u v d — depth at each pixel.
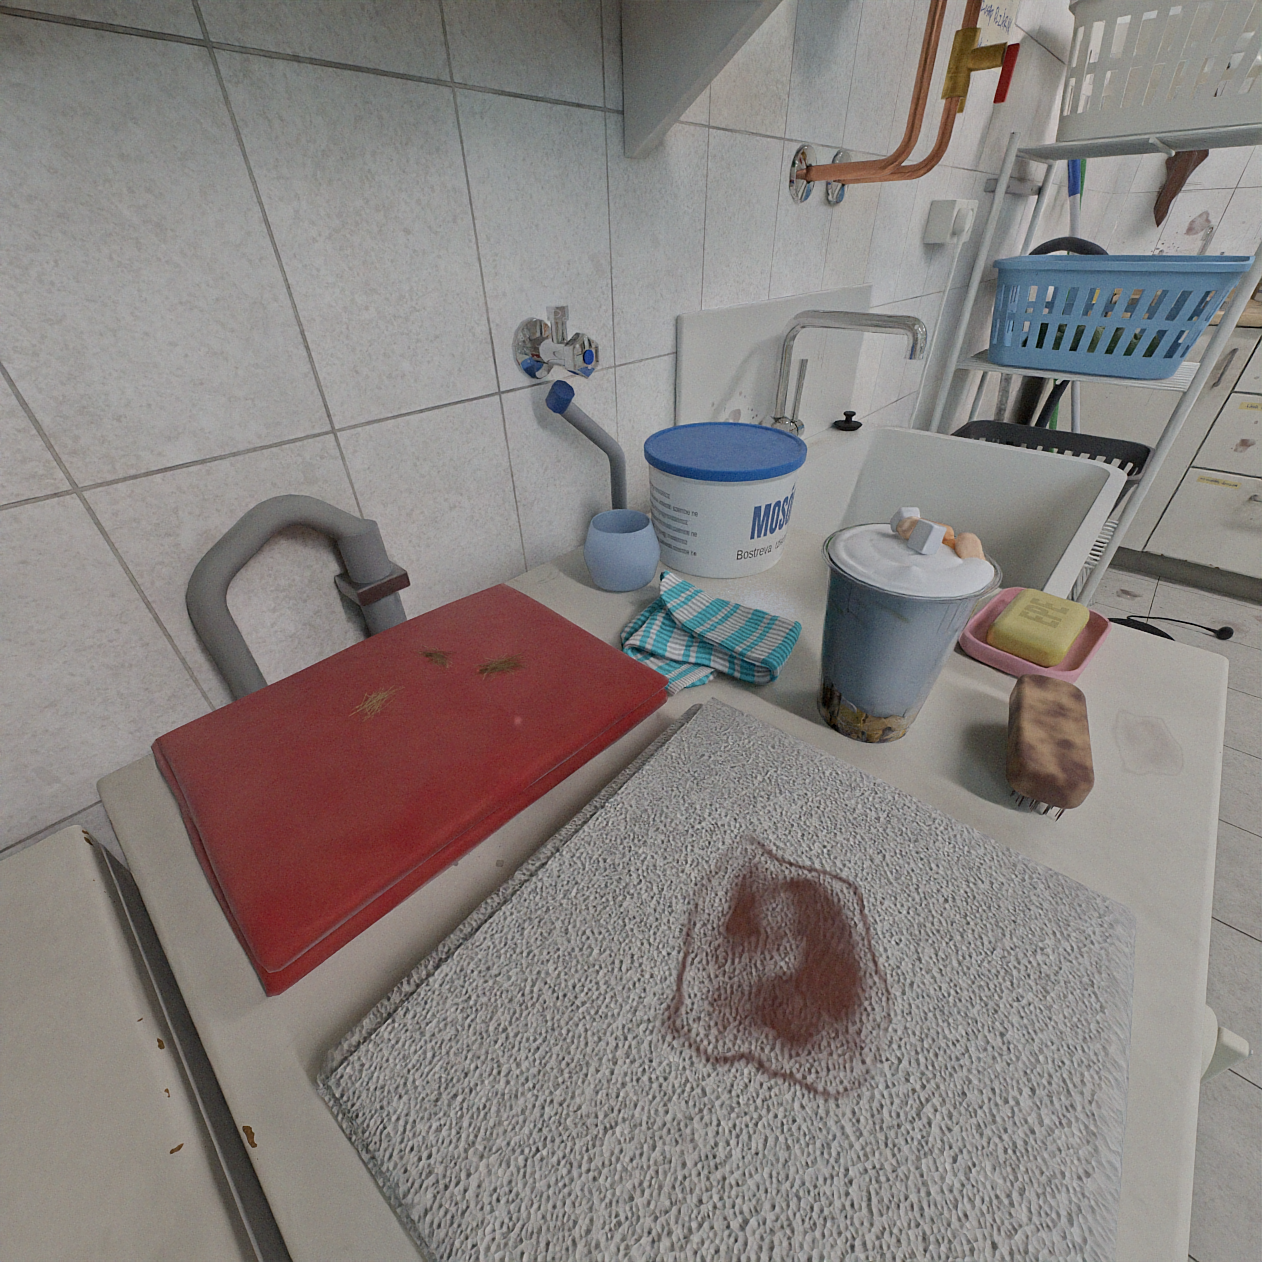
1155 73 1.164
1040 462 0.884
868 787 0.275
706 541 0.503
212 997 0.242
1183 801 0.314
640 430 0.660
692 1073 0.181
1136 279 1.104
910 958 0.209
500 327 0.480
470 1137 0.171
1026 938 0.215
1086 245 1.445
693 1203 0.157
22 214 0.273
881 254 0.940
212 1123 0.227
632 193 0.529
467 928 0.232
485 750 0.318
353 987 0.244
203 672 0.409
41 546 0.321
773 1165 0.163
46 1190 0.193
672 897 0.230
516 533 0.579
